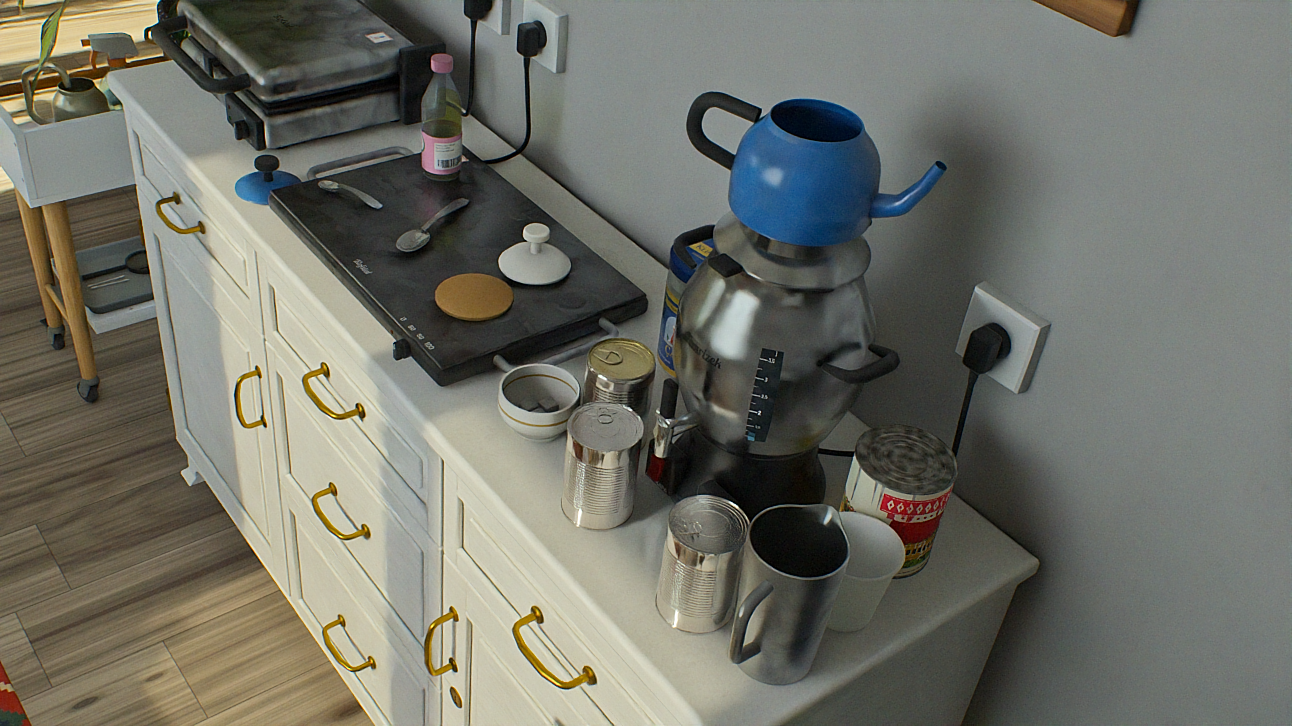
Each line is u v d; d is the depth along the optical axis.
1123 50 1.090
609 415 1.275
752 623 1.124
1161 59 1.065
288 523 2.012
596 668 1.292
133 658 2.145
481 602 1.475
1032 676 1.416
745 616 1.060
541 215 1.700
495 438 1.394
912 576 1.291
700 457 1.296
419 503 1.537
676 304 1.450
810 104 1.145
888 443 1.270
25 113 3.563
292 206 1.657
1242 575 1.159
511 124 1.938
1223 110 1.036
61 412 2.608
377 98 1.877
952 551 1.325
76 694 2.078
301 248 1.650
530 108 1.880
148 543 2.351
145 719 2.054
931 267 1.345
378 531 1.691
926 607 1.259
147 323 2.869
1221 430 1.130
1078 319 1.215
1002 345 1.267
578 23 1.716
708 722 1.124
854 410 1.514
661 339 1.505
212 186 1.751
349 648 1.969
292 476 1.942
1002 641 1.437
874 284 1.421
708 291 1.184
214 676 2.133
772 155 1.088
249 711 2.085
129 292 2.608
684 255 1.270
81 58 3.861
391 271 1.562
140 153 2.046
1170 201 1.100
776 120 1.168
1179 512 1.193
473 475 1.348
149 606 2.236
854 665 1.191
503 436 1.398
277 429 1.901
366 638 1.883
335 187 1.699
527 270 1.561
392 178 1.738
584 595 1.229
